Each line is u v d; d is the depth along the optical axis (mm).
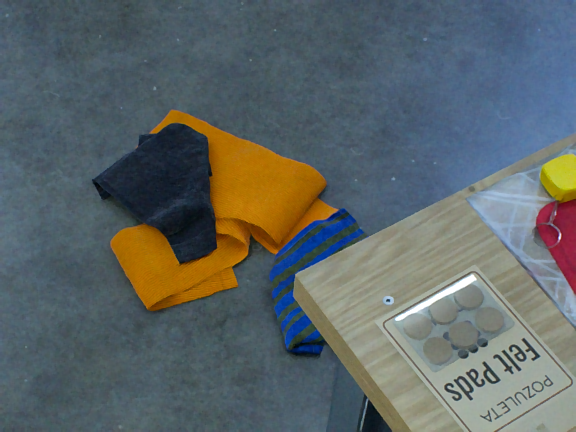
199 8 2654
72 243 2377
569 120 2536
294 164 2446
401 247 1294
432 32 2636
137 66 2578
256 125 2515
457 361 1233
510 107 2548
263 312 2316
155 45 2605
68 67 2573
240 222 2382
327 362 2271
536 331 1251
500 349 1240
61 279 2340
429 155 2489
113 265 2357
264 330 2299
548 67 2598
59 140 2488
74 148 2479
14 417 2208
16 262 2355
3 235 2382
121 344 2280
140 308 2315
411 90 2564
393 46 2616
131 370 2256
